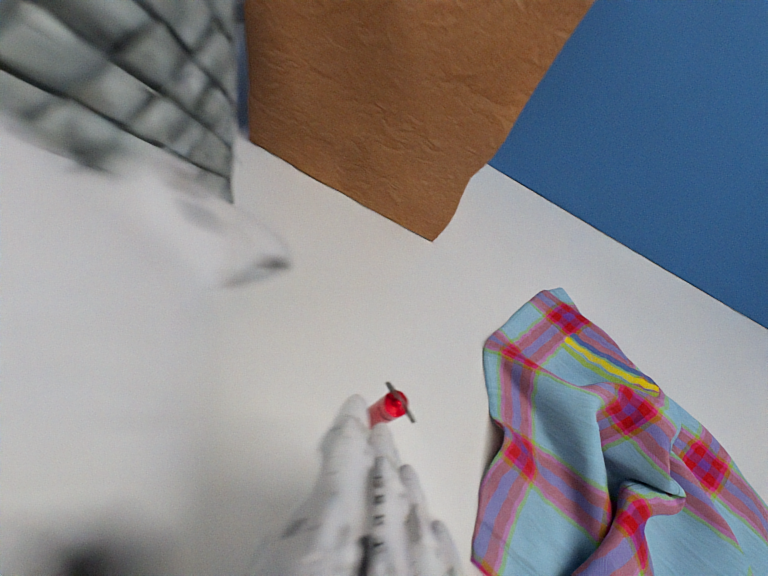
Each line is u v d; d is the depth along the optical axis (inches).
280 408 8.76
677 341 17.36
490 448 10.25
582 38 15.00
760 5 12.48
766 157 15.61
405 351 11.11
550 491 9.98
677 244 20.16
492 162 20.79
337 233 13.03
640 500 9.36
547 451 10.66
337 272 11.95
